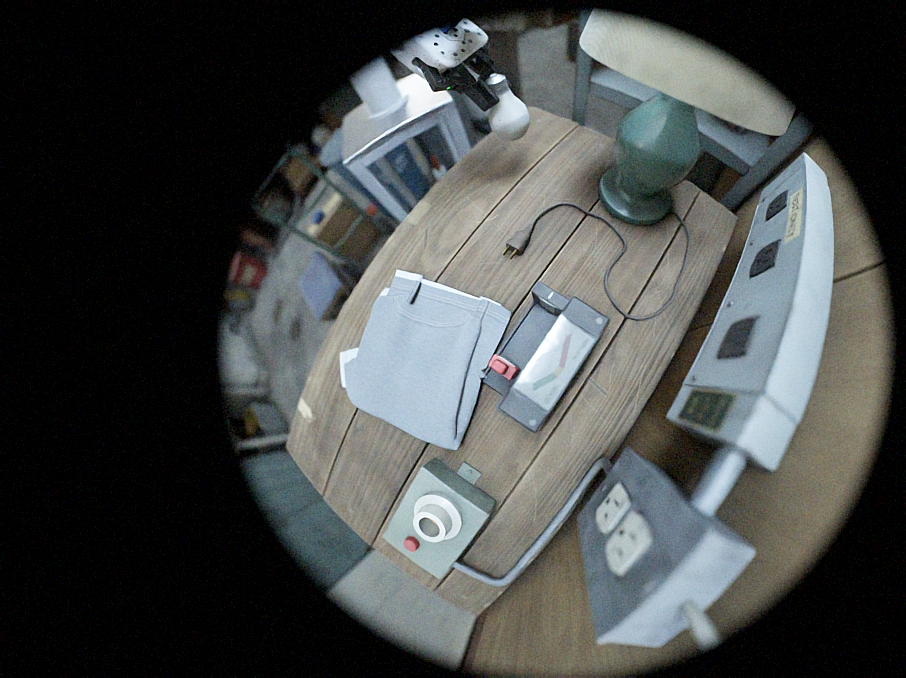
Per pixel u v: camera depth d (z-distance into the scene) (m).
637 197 0.308
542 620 0.159
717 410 0.125
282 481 0.756
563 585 0.186
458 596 0.265
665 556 0.082
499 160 0.348
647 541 0.098
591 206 0.339
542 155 0.350
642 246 0.331
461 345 0.281
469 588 0.268
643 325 0.318
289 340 1.183
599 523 0.147
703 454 0.159
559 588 0.186
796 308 0.102
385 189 0.484
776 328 0.110
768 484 0.093
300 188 1.190
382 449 0.293
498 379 0.296
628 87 0.286
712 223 0.340
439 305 0.312
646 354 0.313
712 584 0.070
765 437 0.095
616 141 0.240
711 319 0.274
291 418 1.120
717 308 0.274
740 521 0.094
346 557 0.722
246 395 0.942
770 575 0.055
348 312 0.316
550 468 0.295
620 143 0.230
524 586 0.244
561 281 0.323
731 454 0.106
